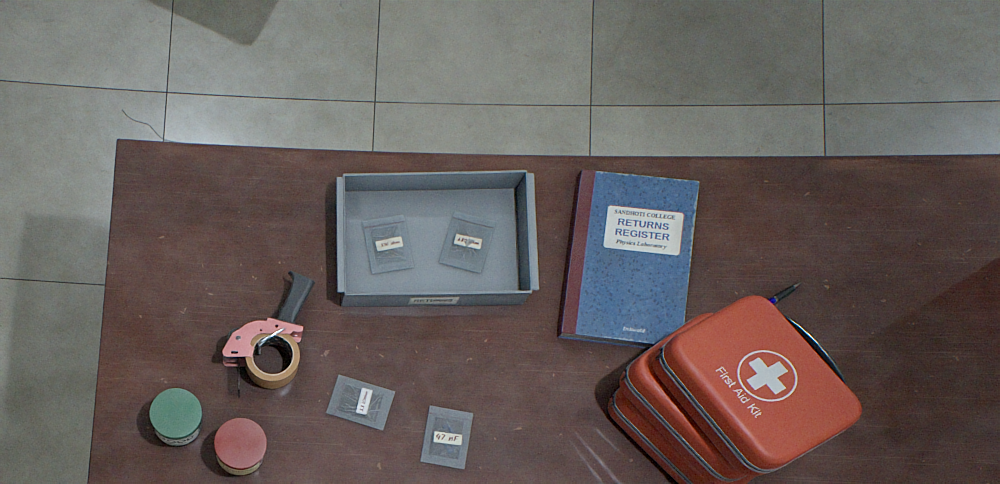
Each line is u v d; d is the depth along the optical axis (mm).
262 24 2924
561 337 1852
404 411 1822
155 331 1860
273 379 1781
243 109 2865
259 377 1782
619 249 1867
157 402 1754
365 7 2934
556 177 1927
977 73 2861
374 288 1874
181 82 2884
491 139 2839
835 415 1560
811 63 2877
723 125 2839
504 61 2892
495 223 1903
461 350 1849
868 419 1815
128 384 1836
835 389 1573
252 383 1836
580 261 1862
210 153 1944
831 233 1895
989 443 1804
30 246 2770
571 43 2902
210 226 1909
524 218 1861
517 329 1858
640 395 1686
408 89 2876
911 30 2893
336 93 2875
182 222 1911
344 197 1856
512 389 1831
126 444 1809
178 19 2929
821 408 1563
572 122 2848
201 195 1924
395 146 2836
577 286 1850
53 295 2737
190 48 2908
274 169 1935
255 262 1892
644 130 2839
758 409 1558
